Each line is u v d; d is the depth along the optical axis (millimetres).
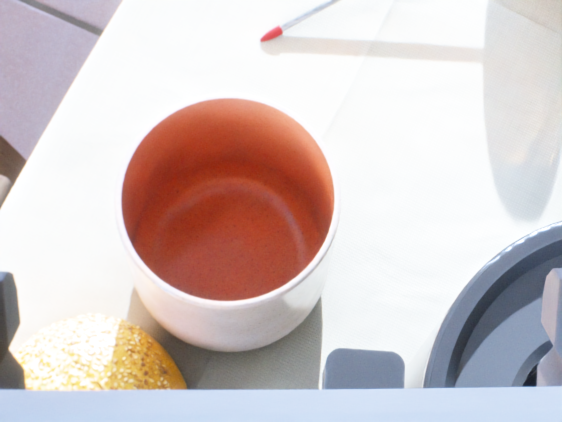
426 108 548
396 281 526
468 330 319
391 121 544
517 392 67
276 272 518
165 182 507
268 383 507
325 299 519
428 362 313
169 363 482
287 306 456
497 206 541
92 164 519
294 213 525
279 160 503
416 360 351
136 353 472
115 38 535
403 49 554
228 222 520
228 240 518
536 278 328
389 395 66
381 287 524
